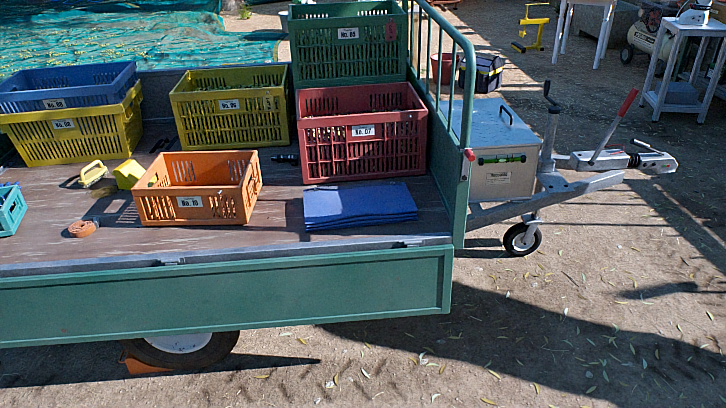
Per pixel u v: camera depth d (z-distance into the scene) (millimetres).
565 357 2053
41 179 2217
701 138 3775
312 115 2268
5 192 1924
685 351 2051
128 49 6593
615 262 2559
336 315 1829
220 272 1700
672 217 2889
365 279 1763
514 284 2444
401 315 1849
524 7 8159
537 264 2567
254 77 2628
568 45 6114
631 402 1859
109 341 2207
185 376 2032
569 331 2173
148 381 2014
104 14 8865
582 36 6457
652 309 2265
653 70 4146
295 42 2175
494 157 2011
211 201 1975
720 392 1876
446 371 2014
